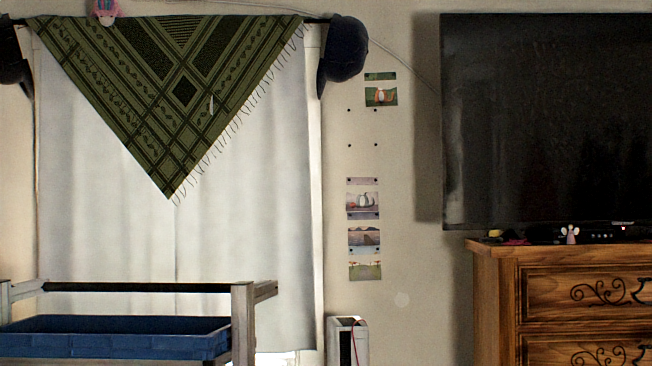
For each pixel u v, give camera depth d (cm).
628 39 432.0
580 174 430.7
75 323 387.3
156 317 382.6
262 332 441.3
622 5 458.7
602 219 432.0
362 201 451.9
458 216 425.6
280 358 452.2
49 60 431.6
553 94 429.0
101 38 431.7
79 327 387.1
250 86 437.1
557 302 410.8
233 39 435.4
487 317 426.7
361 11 450.5
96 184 434.4
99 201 434.8
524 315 410.5
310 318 442.1
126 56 432.5
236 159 439.5
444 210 424.7
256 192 441.1
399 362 454.4
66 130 433.4
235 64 435.7
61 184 432.9
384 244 453.0
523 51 427.4
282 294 439.6
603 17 430.7
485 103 426.1
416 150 453.3
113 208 434.9
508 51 426.7
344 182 451.3
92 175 433.9
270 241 439.4
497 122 426.7
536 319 410.9
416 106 452.9
